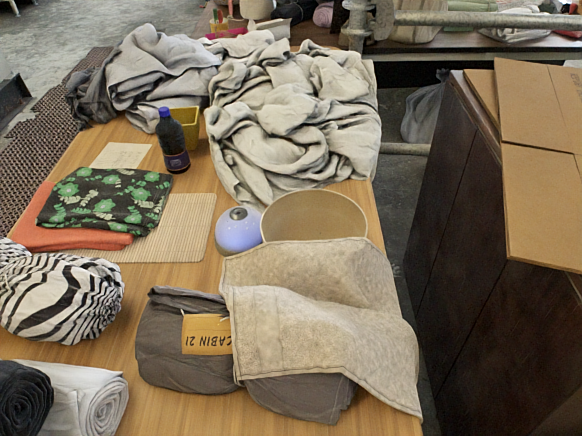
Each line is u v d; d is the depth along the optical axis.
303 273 0.629
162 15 4.280
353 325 0.580
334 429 0.563
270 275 0.646
